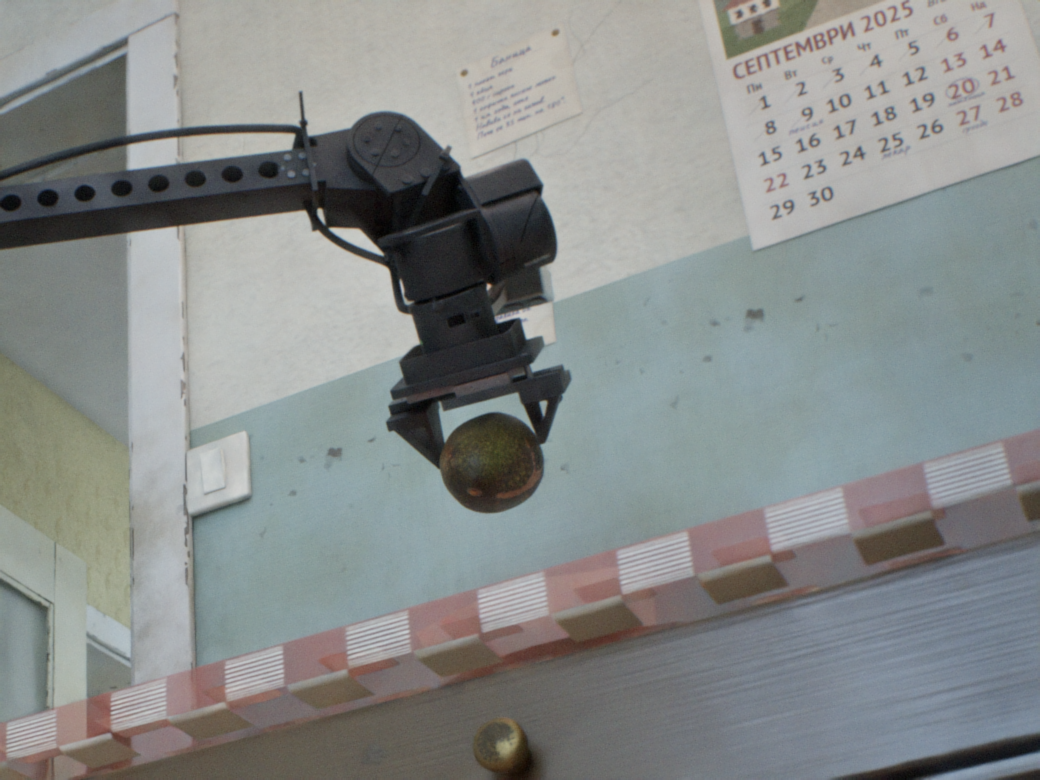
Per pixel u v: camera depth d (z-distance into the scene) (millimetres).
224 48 2110
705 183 1673
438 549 1703
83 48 2236
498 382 1225
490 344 1217
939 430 1463
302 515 1807
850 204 1577
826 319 1555
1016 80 1523
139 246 2052
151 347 1986
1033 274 1459
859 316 1538
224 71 2096
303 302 1903
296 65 2033
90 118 2321
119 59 2220
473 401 1233
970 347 1470
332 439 1819
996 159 1510
